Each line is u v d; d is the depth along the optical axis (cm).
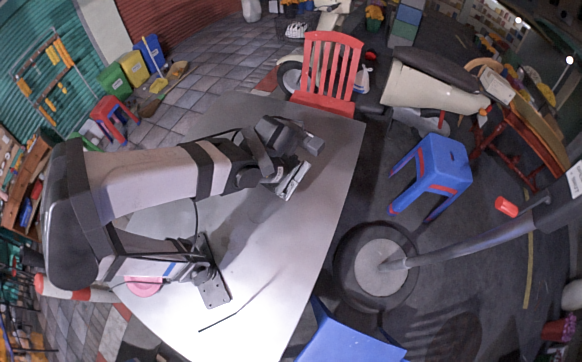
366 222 121.0
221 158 23.4
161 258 23.6
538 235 94.3
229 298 40.1
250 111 70.2
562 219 9.9
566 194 9.1
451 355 67.3
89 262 10.7
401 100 116.0
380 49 240.4
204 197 23.2
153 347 78.1
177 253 22.7
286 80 163.2
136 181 14.6
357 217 122.9
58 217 7.0
